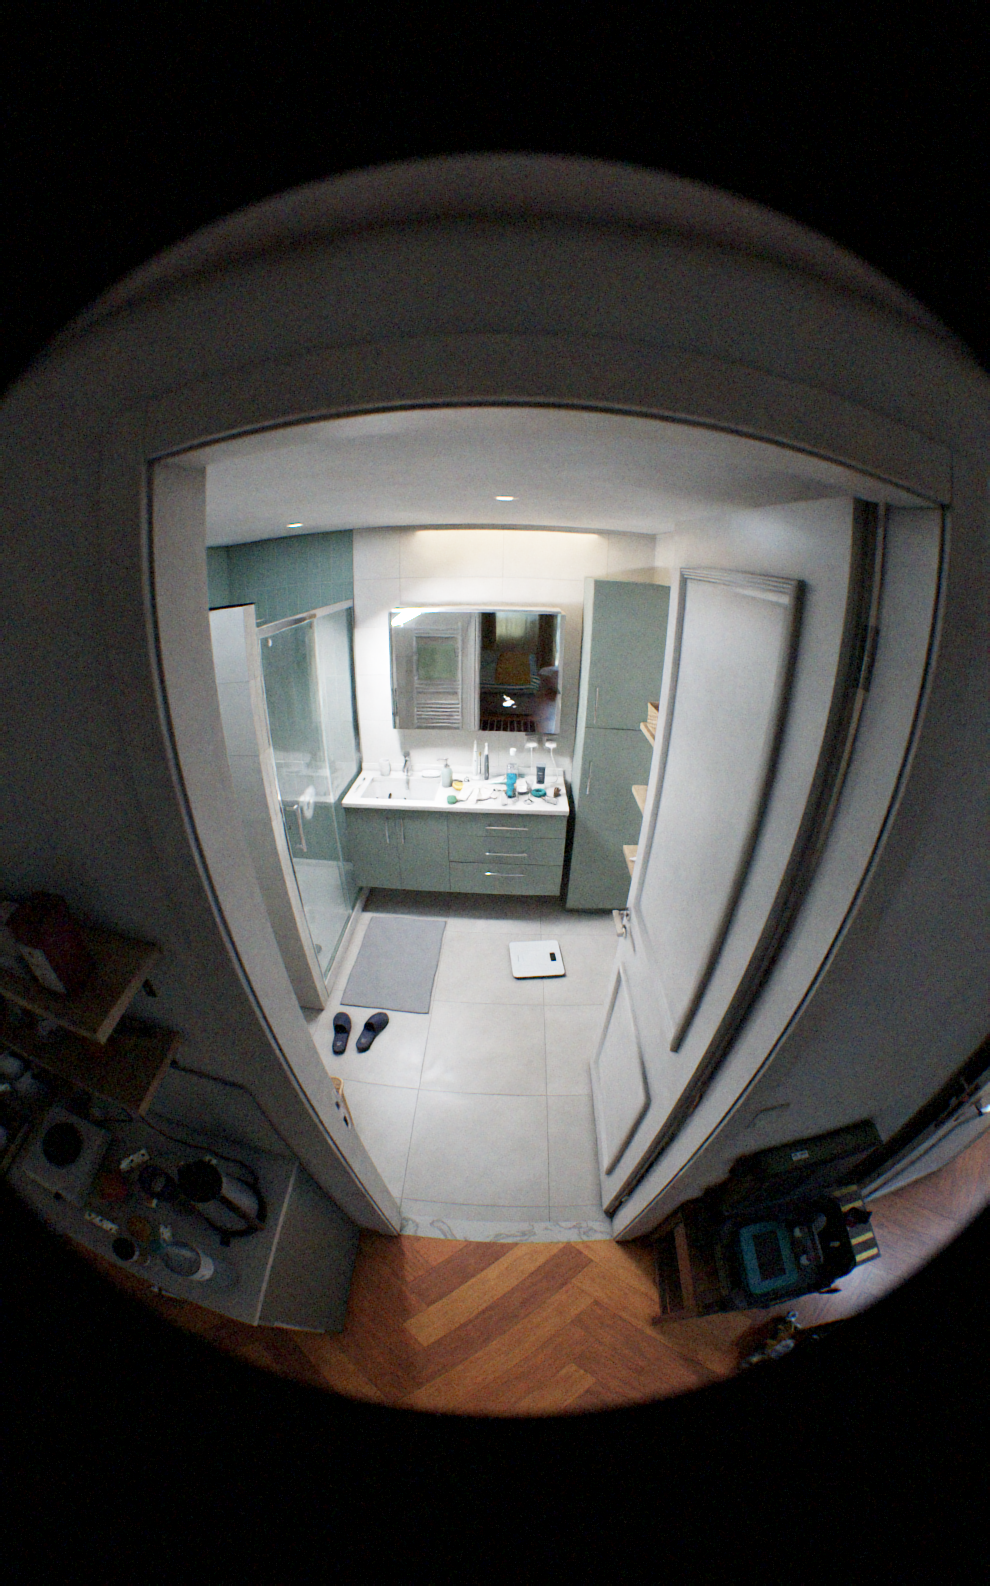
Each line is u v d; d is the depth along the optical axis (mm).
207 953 608
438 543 2681
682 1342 853
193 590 479
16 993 454
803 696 656
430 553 2707
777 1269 762
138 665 430
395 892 3495
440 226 244
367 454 782
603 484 1116
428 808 2878
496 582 2779
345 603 2692
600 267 266
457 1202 1521
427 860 3047
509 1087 2099
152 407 307
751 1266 797
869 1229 831
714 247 238
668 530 2219
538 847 2985
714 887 979
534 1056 2275
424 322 301
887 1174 982
